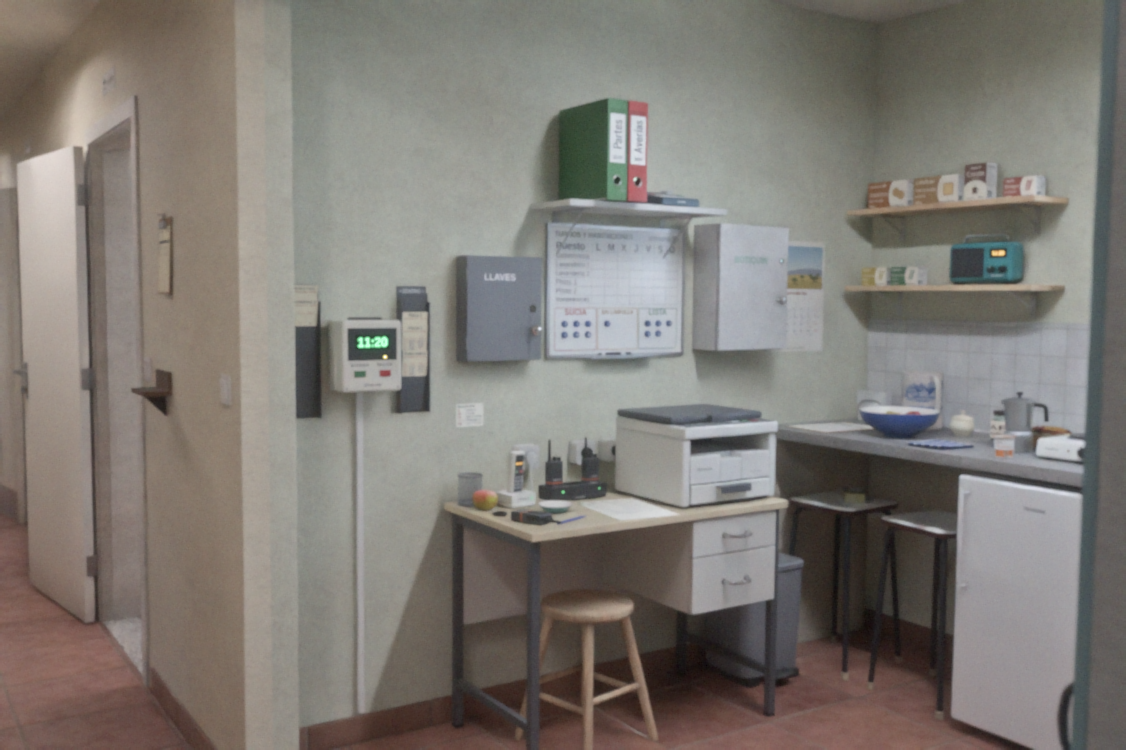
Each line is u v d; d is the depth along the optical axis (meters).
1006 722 3.370
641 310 3.891
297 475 3.244
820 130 4.334
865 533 4.607
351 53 3.248
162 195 3.477
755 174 4.161
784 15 4.187
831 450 4.460
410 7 3.341
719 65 4.027
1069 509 3.168
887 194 4.303
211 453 3.089
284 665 2.949
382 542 3.410
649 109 3.865
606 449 3.804
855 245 4.488
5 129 6.979
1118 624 1.073
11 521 6.696
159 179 3.503
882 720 3.625
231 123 2.816
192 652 3.351
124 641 4.388
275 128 2.837
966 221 4.150
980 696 3.446
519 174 3.592
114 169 4.556
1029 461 3.358
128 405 4.650
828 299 4.423
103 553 4.635
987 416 4.091
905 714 3.679
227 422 2.942
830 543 4.494
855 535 4.574
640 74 3.833
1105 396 1.077
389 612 3.440
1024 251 3.948
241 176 2.797
